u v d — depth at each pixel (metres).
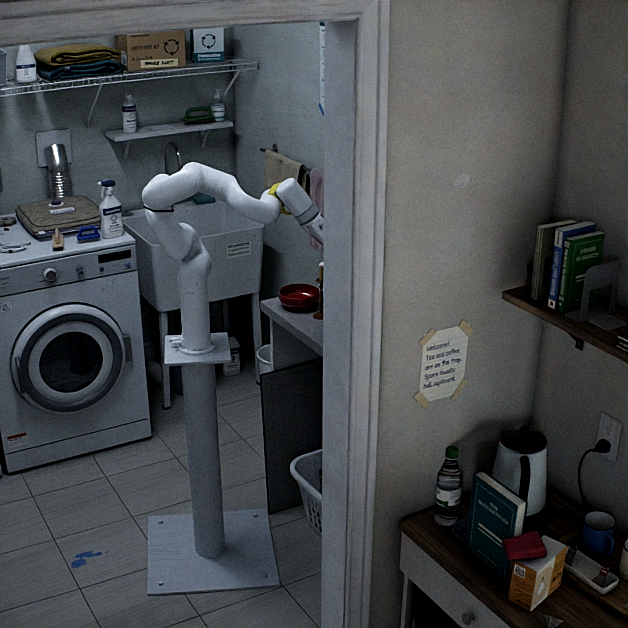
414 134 1.916
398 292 2.041
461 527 2.164
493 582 2.024
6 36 1.416
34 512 3.568
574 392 2.267
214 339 3.092
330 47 1.844
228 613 3.043
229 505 3.649
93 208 3.970
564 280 1.999
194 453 3.137
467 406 2.289
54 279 3.613
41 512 3.569
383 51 1.787
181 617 3.018
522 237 2.187
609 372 2.143
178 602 3.091
